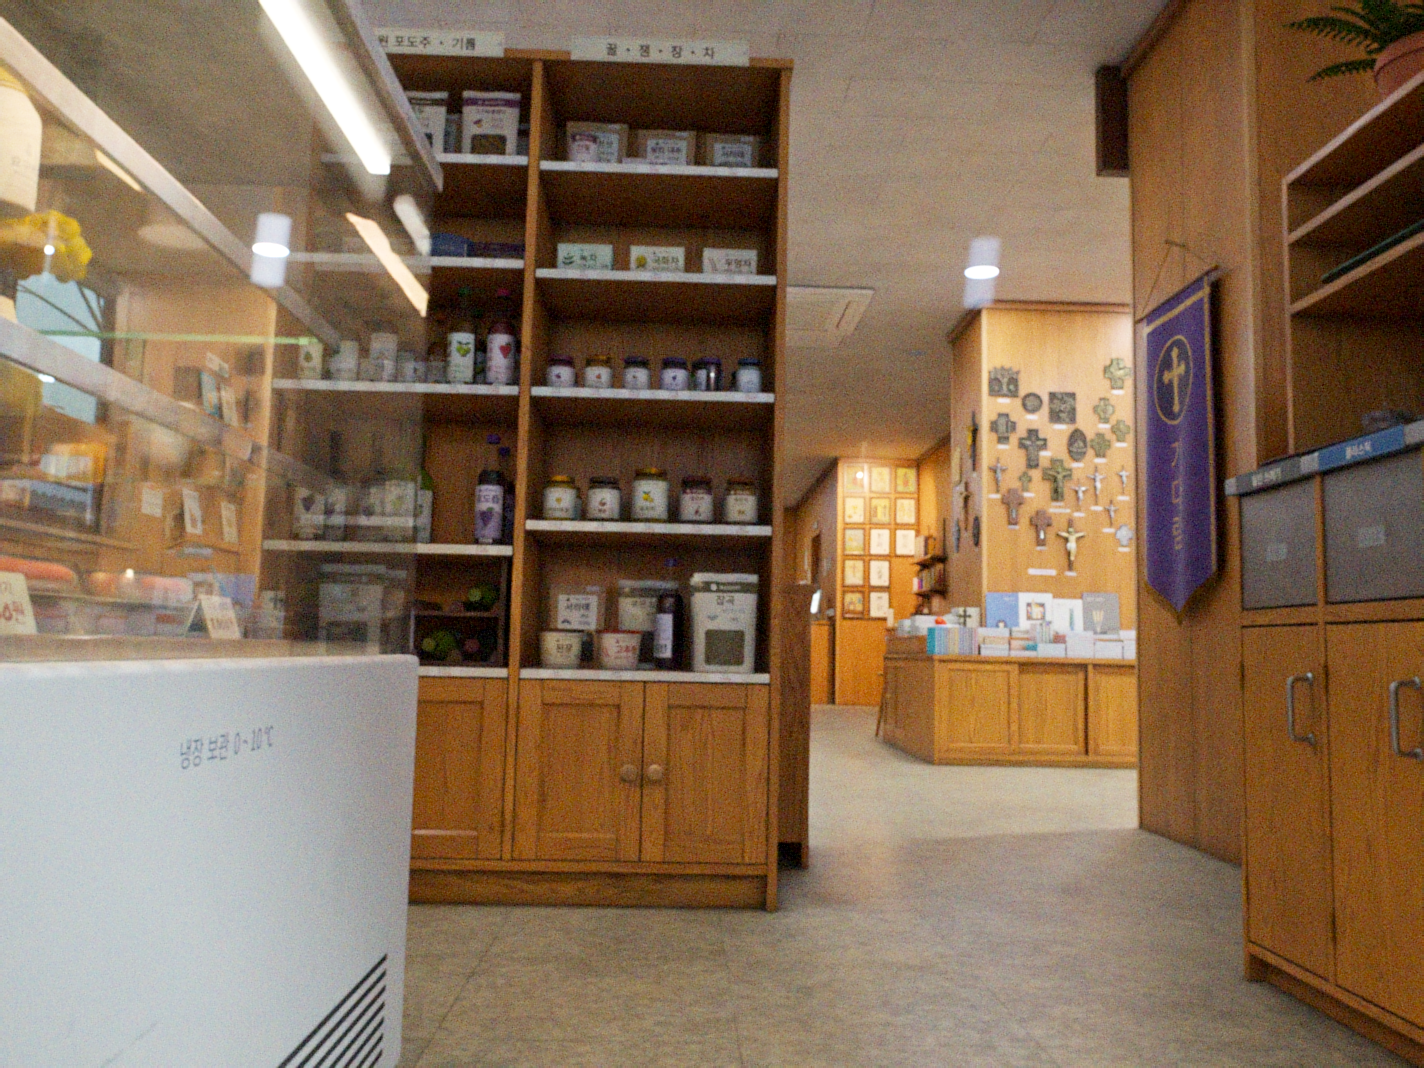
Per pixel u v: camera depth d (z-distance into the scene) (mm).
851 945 2289
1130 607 6960
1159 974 2128
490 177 2796
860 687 12711
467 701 2593
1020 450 7035
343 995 1126
